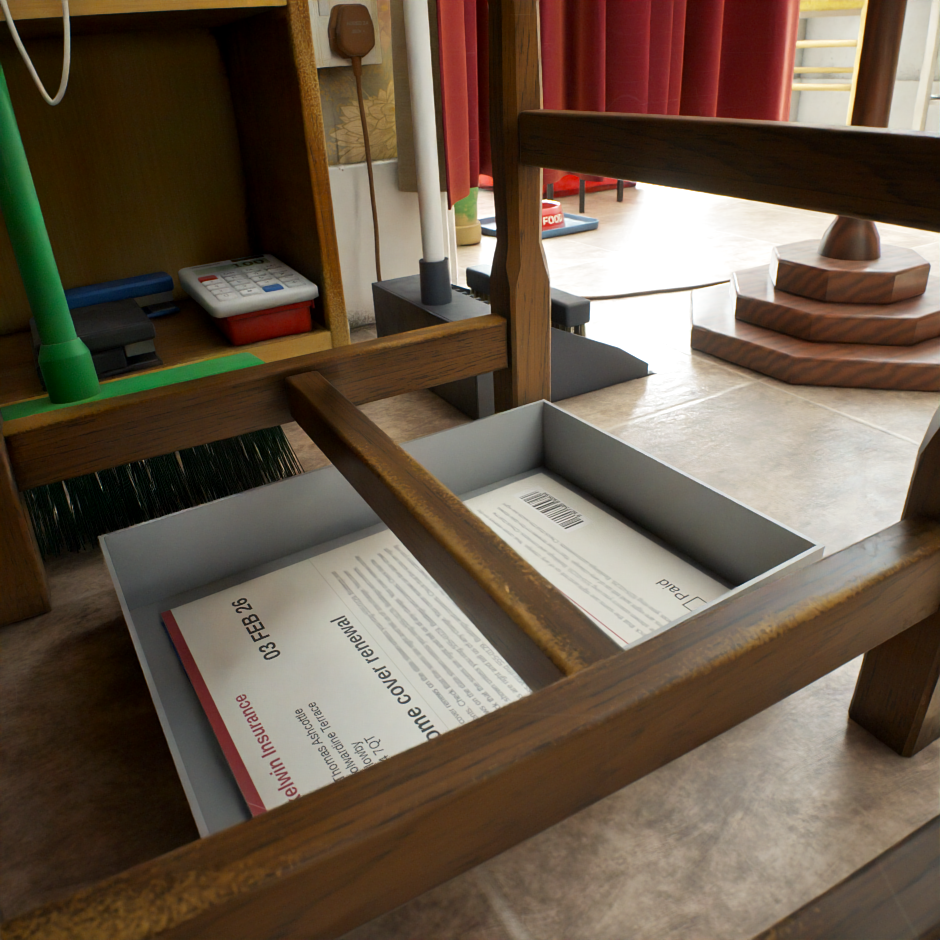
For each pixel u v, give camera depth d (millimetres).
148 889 184
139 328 640
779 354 753
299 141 650
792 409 703
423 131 679
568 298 742
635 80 880
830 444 638
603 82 848
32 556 469
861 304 780
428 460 562
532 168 529
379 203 935
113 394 520
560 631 269
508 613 282
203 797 353
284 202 735
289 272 731
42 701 418
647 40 857
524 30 486
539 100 510
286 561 523
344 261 942
